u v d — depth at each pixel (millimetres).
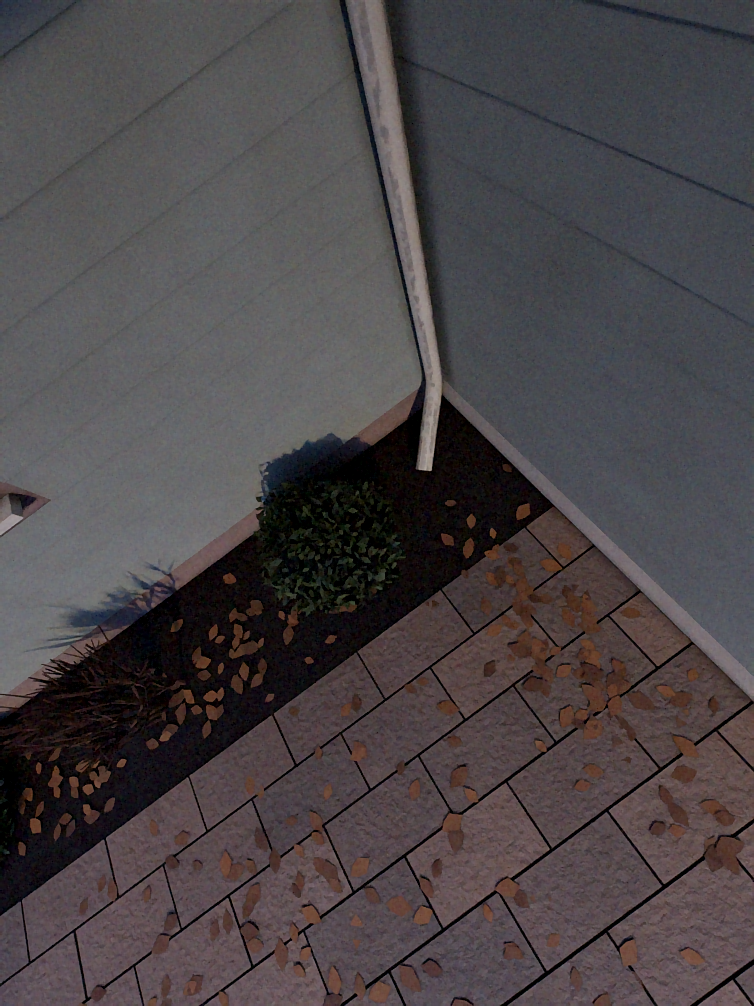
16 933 1490
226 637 1688
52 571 1320
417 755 1357
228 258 912
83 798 1607
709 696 1207
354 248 1061
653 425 807
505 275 903
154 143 707
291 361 1220
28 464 1008
